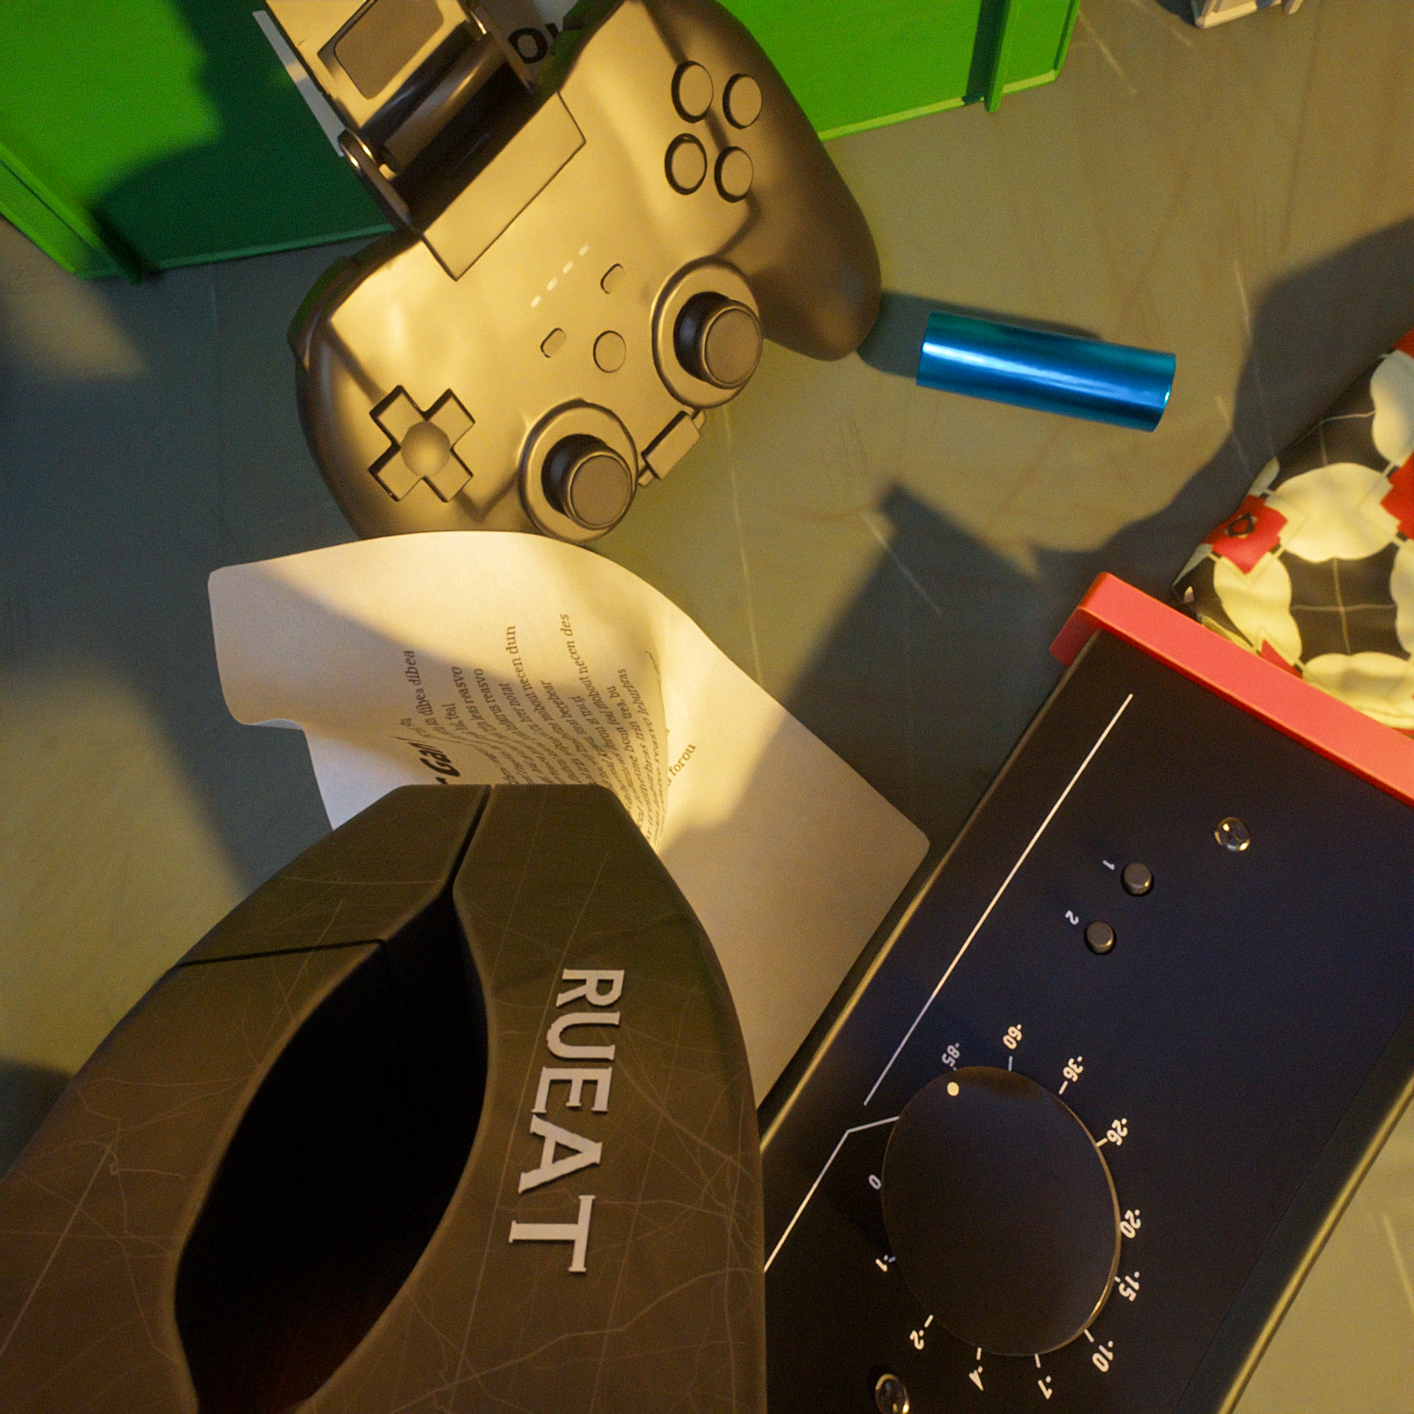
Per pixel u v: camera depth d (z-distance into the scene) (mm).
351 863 134
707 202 266
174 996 114
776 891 305
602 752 237
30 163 316
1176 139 337
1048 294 333
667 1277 89
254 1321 107
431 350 249
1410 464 293
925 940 262
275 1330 111
